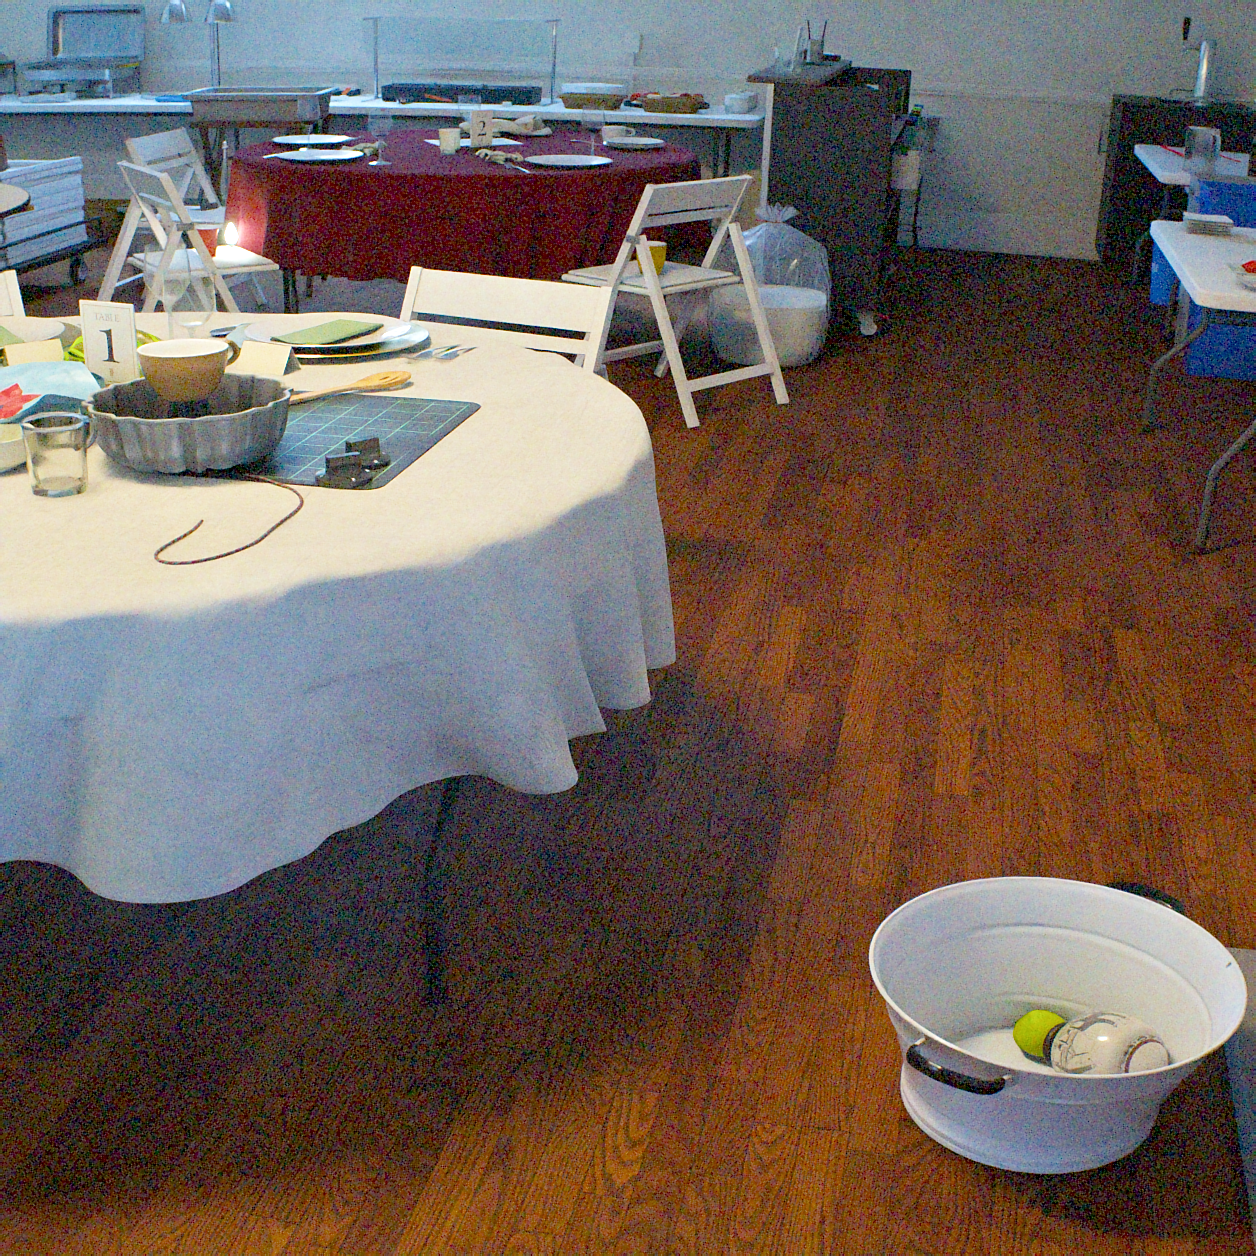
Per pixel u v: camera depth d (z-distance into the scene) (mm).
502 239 5056
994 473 4555
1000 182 7955
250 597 1725
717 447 4707
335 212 5064
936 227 8109
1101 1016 2013
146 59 8434
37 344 2608
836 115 5677
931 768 2897
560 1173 1900
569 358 5674
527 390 2526
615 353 5178
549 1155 1930
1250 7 7325
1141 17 7450
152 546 1850
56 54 8349
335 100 7833
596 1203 1852
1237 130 7039
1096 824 2718
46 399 2173
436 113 7504
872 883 2533
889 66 7791
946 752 2956
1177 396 5470
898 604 3619
